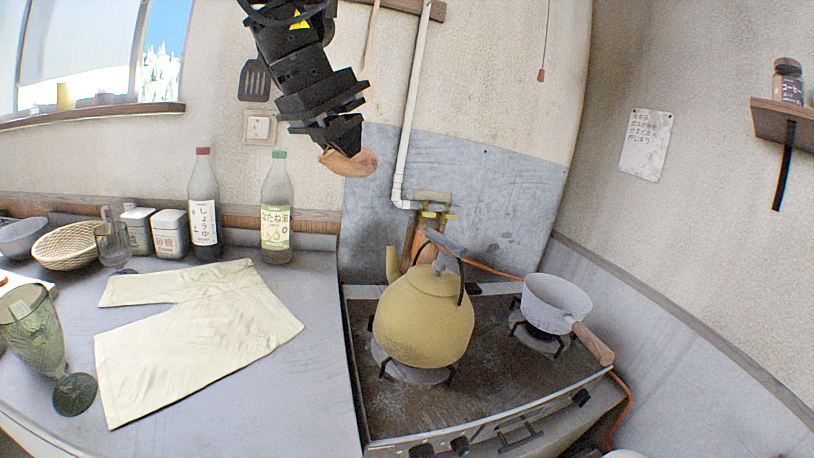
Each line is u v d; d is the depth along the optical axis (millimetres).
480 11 575
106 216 532
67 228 397
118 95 462
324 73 222
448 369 433
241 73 478
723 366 248
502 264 905
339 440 249
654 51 440
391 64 593
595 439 530
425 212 694
